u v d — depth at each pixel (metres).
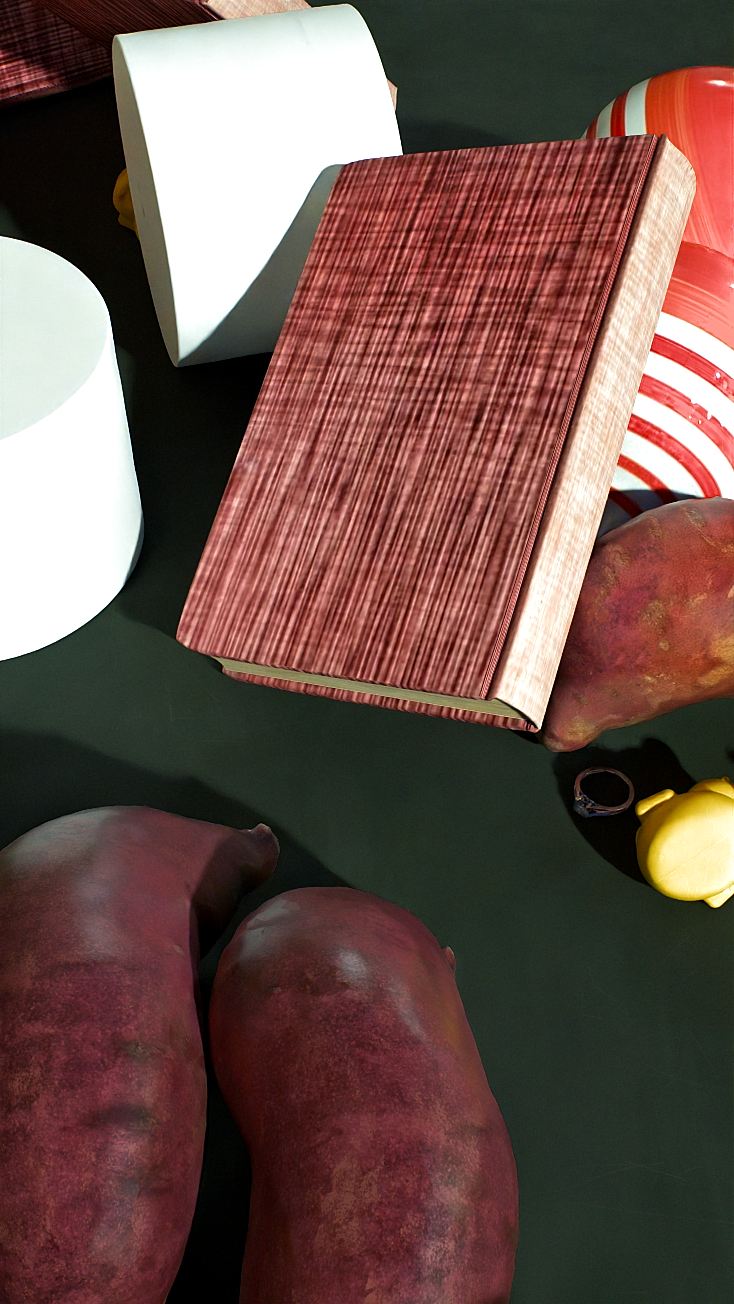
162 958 0.382
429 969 0.383
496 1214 0.343
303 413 0.521
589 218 0.487
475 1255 0.335
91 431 0.515
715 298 0.511
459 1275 0.331
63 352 0.515
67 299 0.535
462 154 0.527
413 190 0.533
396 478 0.489
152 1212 0.353
